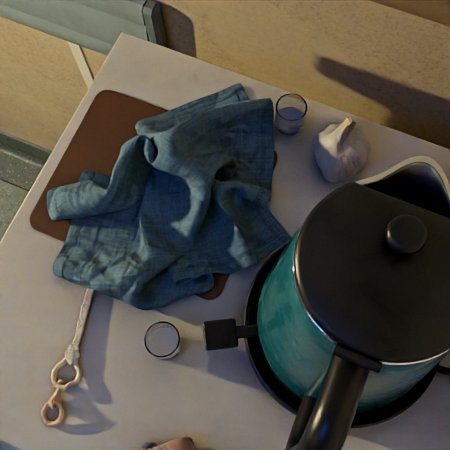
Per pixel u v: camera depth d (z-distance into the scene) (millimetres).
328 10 664
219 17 756
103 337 583
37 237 619
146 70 682
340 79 767
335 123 653
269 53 780
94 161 643
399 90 738
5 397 567
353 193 389
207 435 551
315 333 381
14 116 1415
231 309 589
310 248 378
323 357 400
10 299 598
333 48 718
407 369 377
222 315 587
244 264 588
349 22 667
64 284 602
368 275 367
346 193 390
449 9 585
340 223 381
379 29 658
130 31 828
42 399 565
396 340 357
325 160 603
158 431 553
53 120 1331
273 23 723
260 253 599
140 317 589
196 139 603
